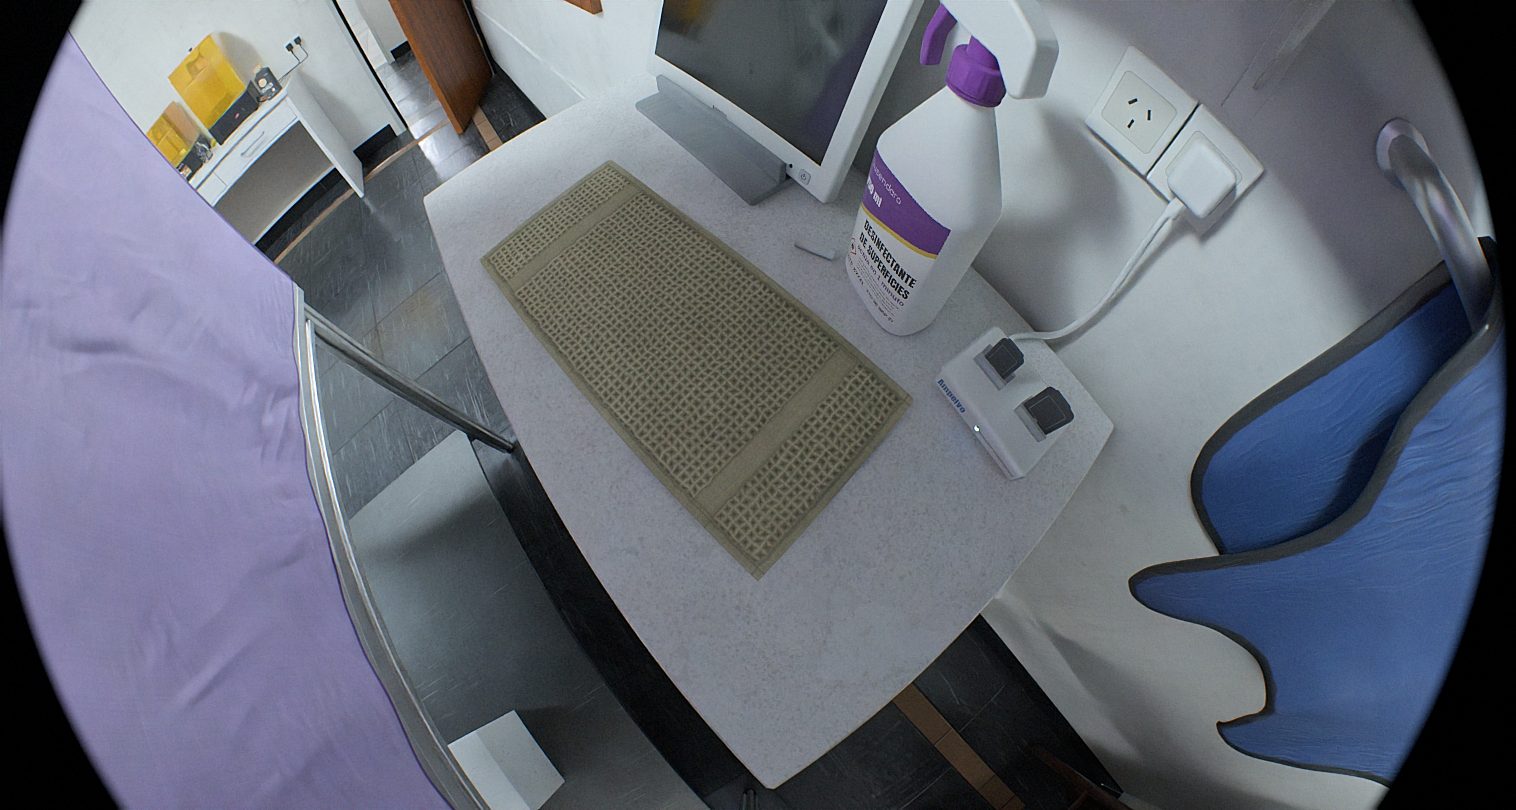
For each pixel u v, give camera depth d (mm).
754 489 312
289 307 413
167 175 177
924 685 951
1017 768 814
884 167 261
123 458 93
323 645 226
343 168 1547
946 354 356
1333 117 63
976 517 302
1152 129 178
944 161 217
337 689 206
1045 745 832
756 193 411
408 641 780
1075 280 313
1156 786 473
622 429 330
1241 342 190
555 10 864
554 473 319
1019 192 315
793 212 416
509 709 739
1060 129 246
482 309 379
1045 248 324
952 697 931
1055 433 298
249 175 1281
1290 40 57
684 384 344
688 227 406
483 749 567
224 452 217
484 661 781
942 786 819
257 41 869
